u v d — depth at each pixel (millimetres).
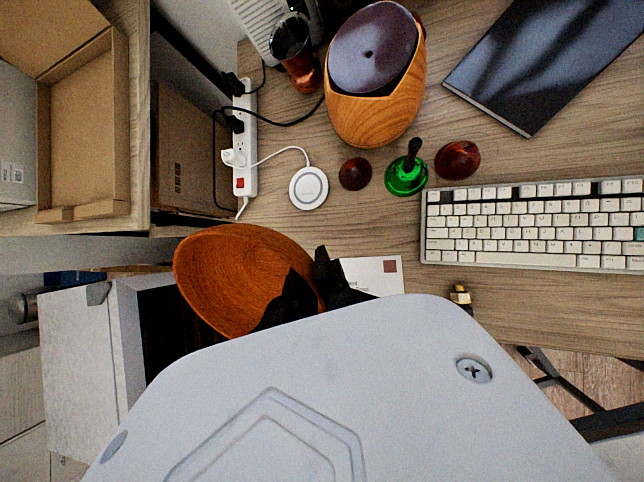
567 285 286
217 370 52
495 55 307
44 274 1806
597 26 269
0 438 1284
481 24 323
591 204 257
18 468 1366
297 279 103
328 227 411
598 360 791
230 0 323
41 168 474
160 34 446
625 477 250
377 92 256
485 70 312
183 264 137
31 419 1397
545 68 287
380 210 375
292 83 401
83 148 435
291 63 343
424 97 351
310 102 426
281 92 451
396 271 363
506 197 286
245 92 428
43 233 507
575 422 288
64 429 554
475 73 316
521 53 297
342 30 269
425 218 333
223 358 55
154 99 710
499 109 305
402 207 362
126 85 382
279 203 451
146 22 391
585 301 279
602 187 253
